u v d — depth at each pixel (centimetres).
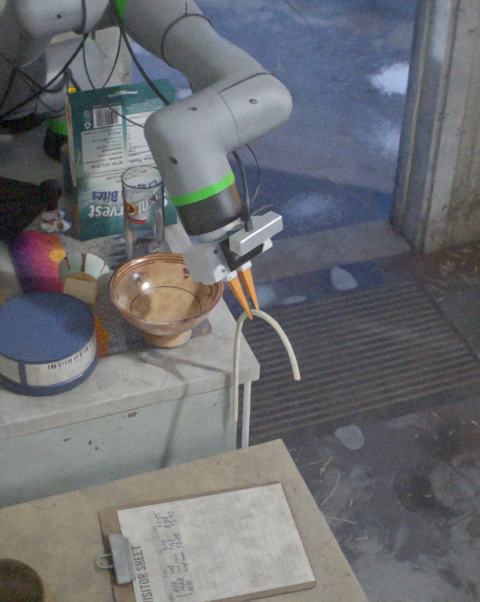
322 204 384.0
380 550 265.2
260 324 331.2
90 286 189.0
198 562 169.0
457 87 323.5
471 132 338.8
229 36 491.4
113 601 163.1
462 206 357.5
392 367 317.5
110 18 185.0
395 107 442.7
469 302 343.2
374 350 323.2
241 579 166.6
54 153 233.0
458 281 351.4
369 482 282.8
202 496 179.9
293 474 184.8
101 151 199.0
